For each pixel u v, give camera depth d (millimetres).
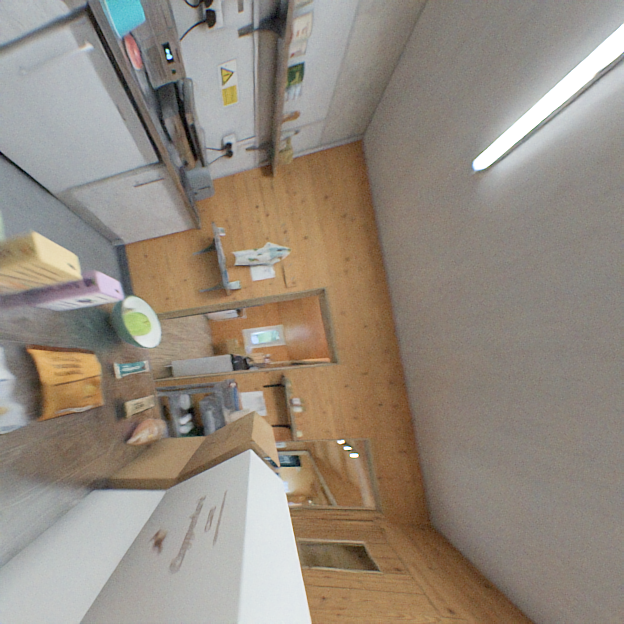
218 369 2568
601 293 687
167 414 2084
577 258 723
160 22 892
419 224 1313
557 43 682
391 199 1501
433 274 1280
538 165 773
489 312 1019
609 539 769
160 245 2030
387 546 1447
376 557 1380
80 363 331
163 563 174
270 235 1846
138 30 907
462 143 1000
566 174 713
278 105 1304
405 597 1146
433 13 1021
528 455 968
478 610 1148
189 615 121
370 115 1526
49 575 205
